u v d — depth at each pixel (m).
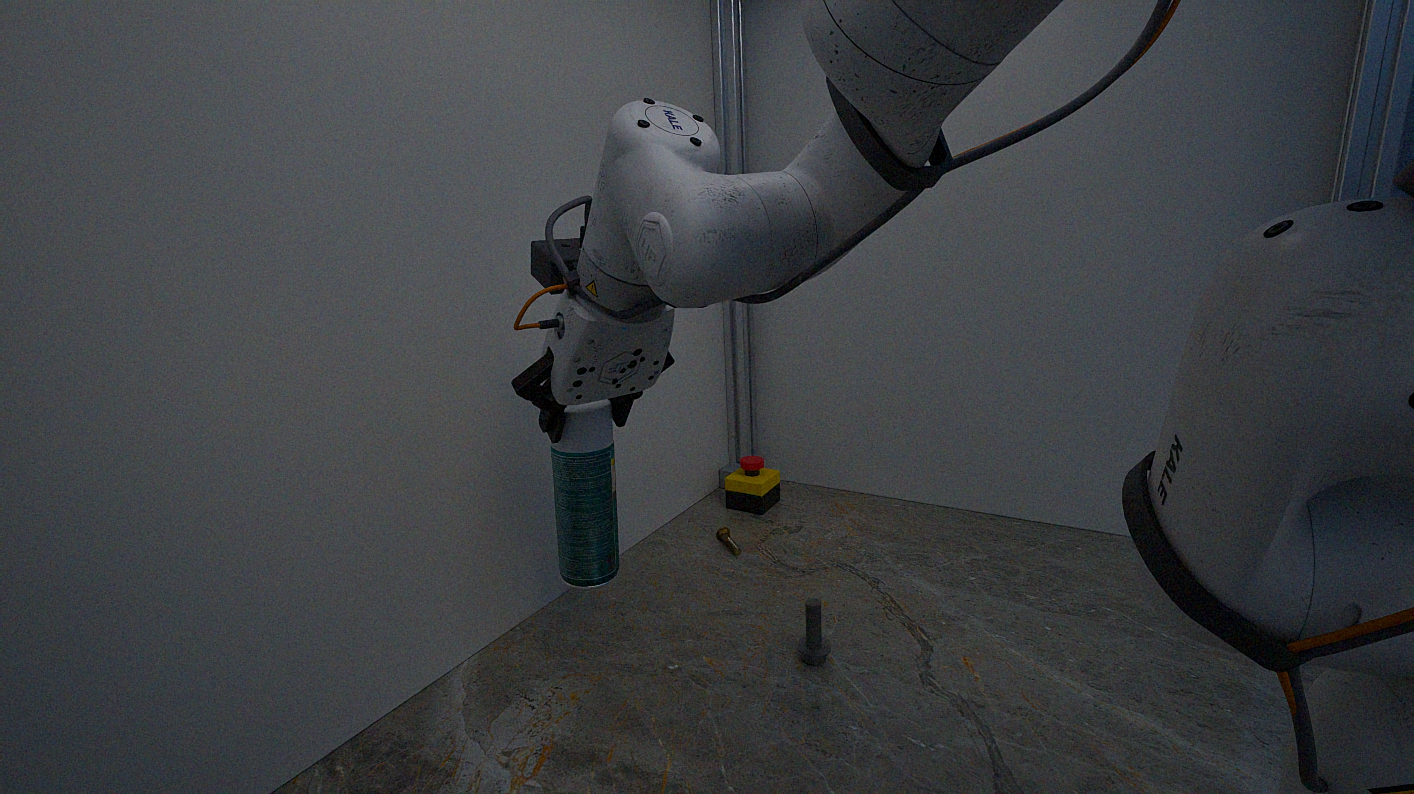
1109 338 0.841
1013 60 0.828
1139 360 0.829
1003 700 0.587
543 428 0.583
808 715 0.581
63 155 0.390
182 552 0.459
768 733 0.562
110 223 0.411
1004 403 0.927
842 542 0.907
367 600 0.583
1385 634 0.224
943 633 0.689
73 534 0.408
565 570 0.636
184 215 0.444
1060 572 0.799
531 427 0.738
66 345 0.398
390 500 0.594
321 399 0.533
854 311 1.014
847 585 0.794
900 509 1.006
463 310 0.646
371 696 0.594
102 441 0.416
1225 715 0.556
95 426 0.413
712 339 1.074
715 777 0.518
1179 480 0.262
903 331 0.980
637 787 0.512
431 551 0.637
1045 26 0.802
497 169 0.668
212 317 0.463
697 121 0.412
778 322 1.088
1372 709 0.276
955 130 0.881
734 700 0.604
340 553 0.558
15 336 0.379
